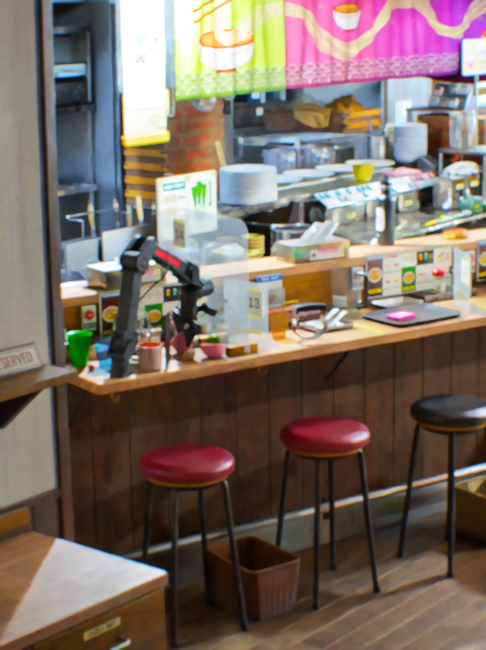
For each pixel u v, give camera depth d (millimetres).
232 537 4953
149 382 4832
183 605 5240
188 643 4928
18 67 3404
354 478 5838
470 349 6061
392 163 8570
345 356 5556
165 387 5281
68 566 3357
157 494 5340
